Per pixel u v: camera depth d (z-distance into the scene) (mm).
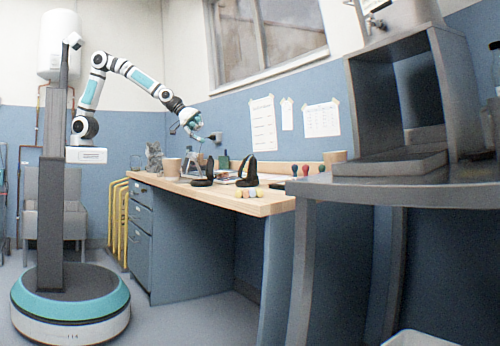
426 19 555
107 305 1085
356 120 693
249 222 1516
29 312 1034
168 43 3045
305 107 1271
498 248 340
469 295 362
